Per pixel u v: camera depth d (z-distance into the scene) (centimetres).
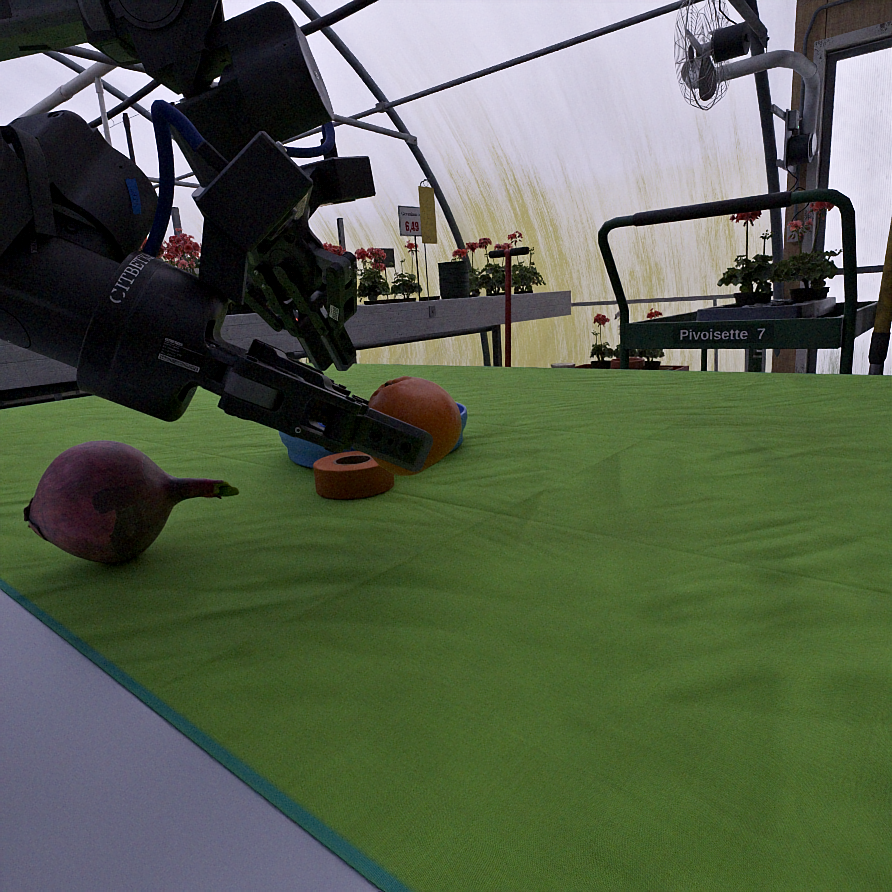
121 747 21.2
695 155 360.7
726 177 361.0
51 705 23.8
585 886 15.0
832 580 29.1
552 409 75.4
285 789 18.7
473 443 60.9
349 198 51.6
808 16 345.0
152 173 615.4
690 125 349.6
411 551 35.8
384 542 37.4
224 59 43.5
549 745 19.8
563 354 493.8
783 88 343.4
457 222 487.1
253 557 36.5
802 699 21.1
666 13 299.2
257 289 53.9
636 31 320.2
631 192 396.6
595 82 352.8
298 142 493.7
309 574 33.7
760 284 193.5
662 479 45.7
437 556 34.8
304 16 378.8
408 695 22.8
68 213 30.6
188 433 76.1
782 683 22.0
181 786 19.2
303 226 47.1
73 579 35.1
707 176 366.1
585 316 470.1
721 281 202.2
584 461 51.9
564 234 443.2
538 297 343.3
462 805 17.7
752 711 20.7
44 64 486.1
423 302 272.6
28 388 185.6
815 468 45.8
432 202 268.7
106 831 17.7
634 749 19.4
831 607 26.7
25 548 40.6
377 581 32.2
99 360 28.4
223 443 68.9
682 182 375.9
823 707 20.7
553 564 32.8
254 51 41.1
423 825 17.1
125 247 32.4
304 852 16.6
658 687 22.3
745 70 298.9
